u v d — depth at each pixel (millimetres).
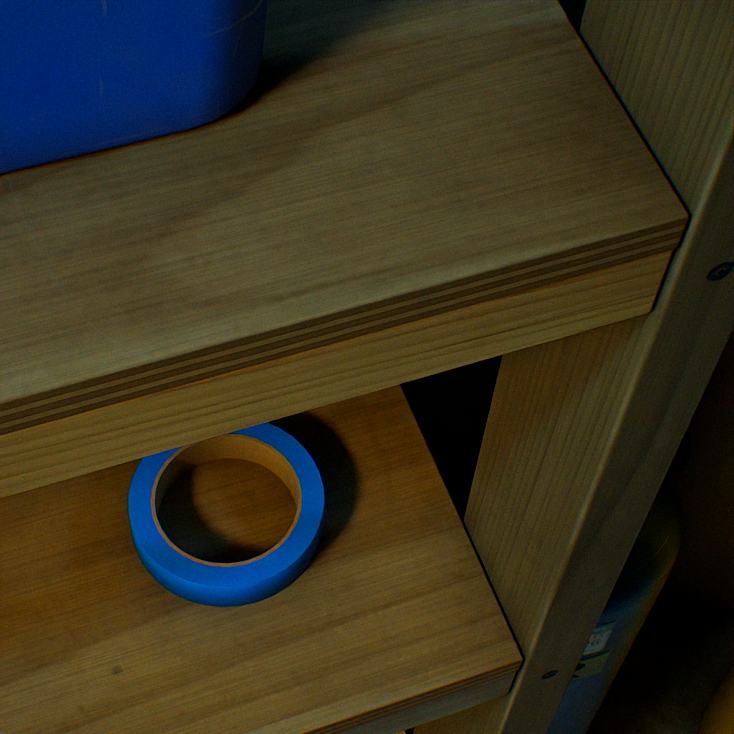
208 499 817
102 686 755
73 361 425
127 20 418
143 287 441
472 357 494
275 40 499
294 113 482
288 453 808
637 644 1747
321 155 473
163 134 469
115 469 824
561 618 740
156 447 469
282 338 441
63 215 454
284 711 753
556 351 614
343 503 820
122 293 439
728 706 1562
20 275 441
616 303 498
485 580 799
